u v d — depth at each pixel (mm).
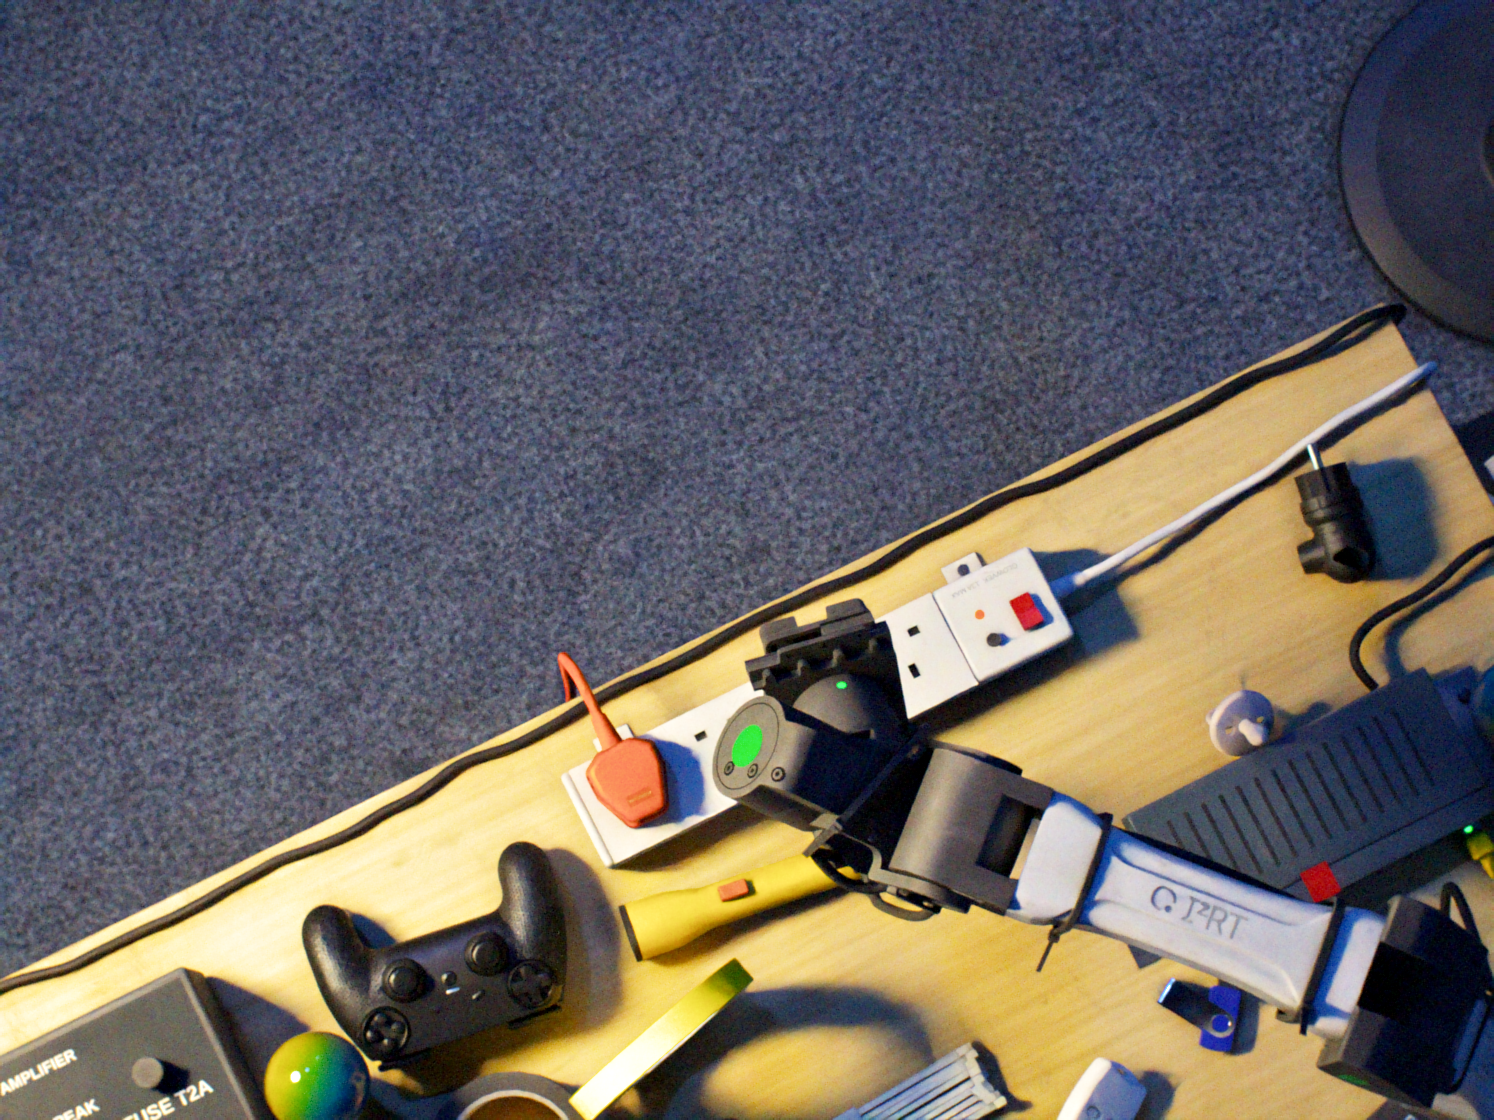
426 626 3175
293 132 3239
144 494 3189
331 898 2301
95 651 3168
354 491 3192
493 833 2309
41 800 3148
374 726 3161
